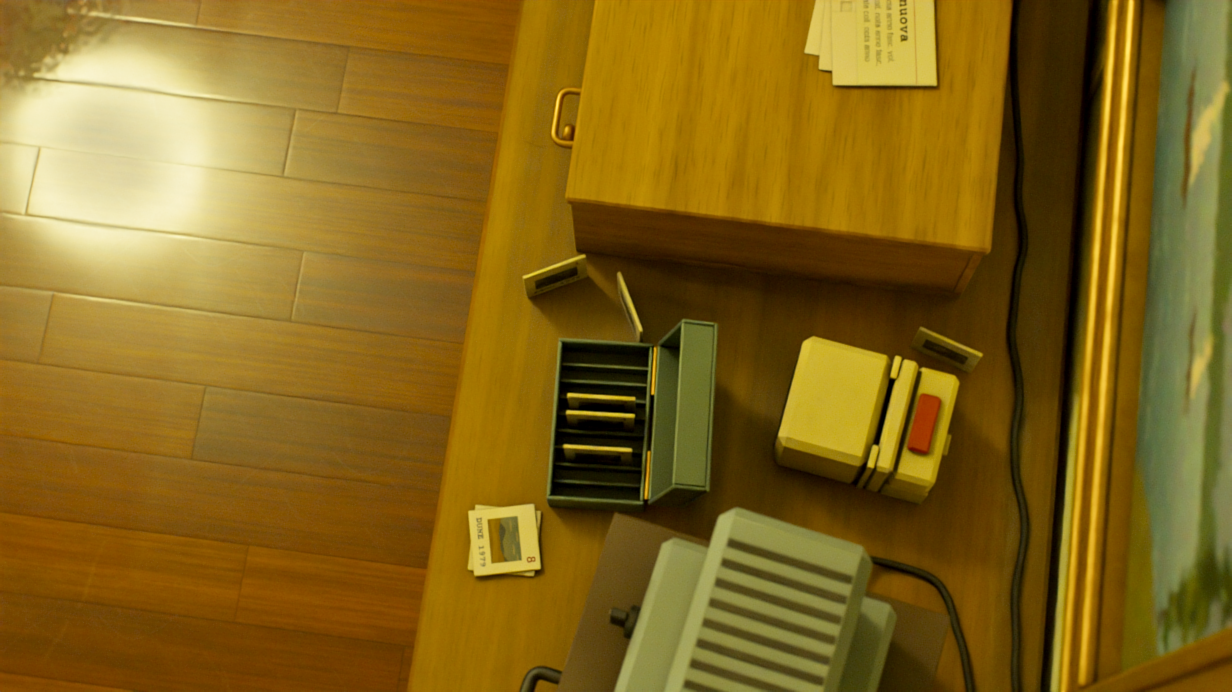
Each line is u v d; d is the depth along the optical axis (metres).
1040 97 1.556
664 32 1.435
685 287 1.517
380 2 2.417
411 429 2.268
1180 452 0.951
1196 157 0.996
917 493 1.434
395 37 2.404
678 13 1.438
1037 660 1.435
